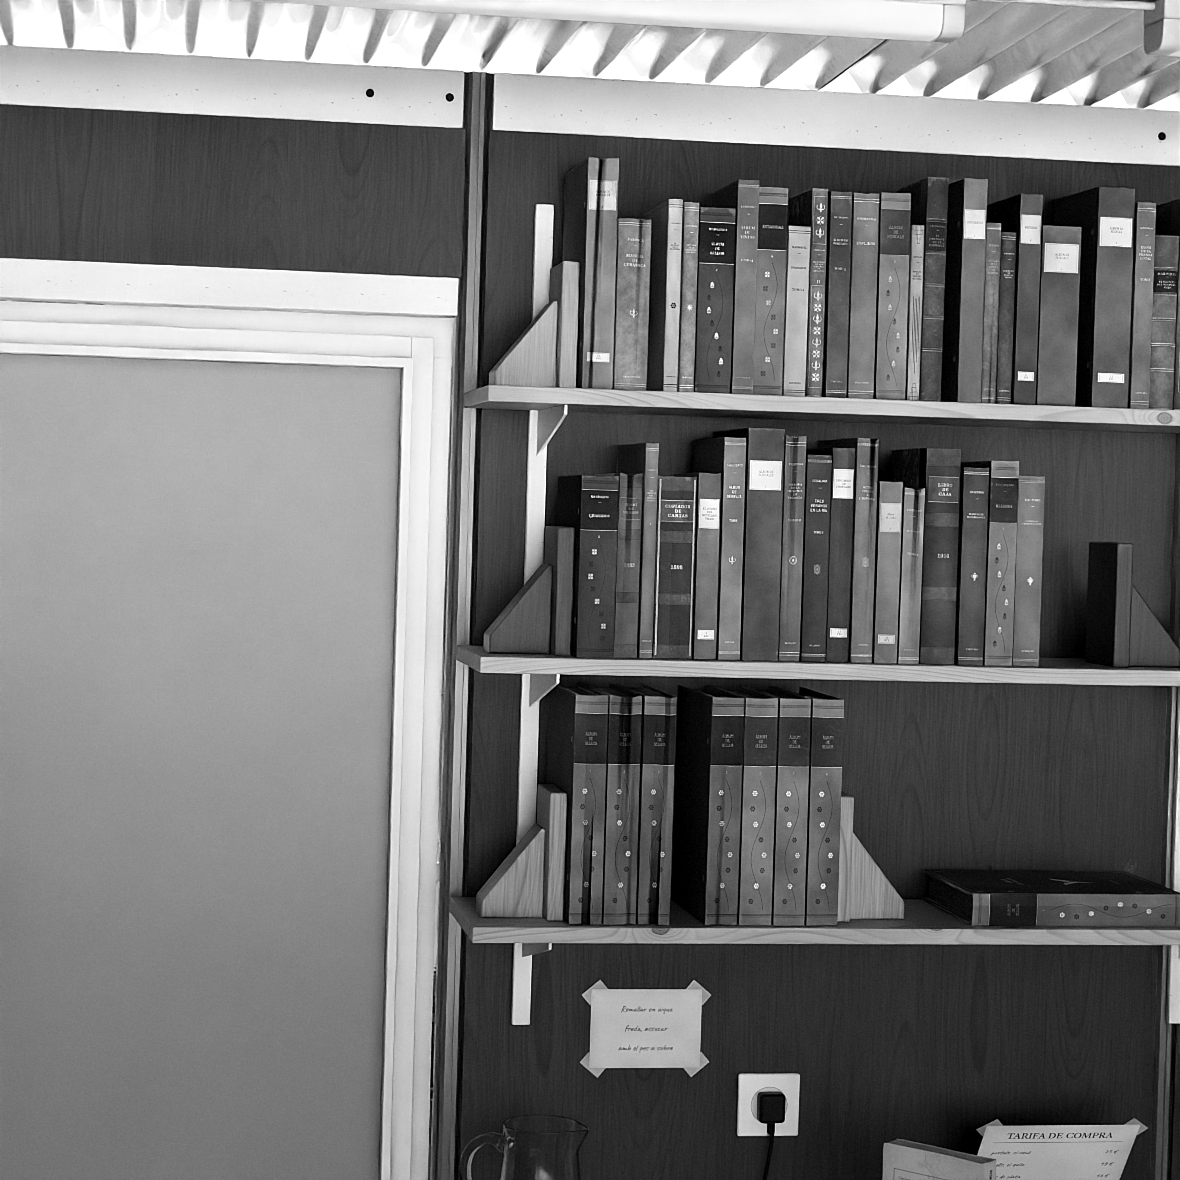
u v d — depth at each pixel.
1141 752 3.714
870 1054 3.665
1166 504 3.709
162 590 3.489
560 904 3.361
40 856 3.474
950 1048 3.683
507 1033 3.583
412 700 3.548
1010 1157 3.576
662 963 3.614
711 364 3.366
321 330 3.554
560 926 3.322
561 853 3.359
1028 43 3.412
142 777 3.492
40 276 3.452
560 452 3.570
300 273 3.506
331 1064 3.544
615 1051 3.606
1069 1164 3.600
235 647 3.507
